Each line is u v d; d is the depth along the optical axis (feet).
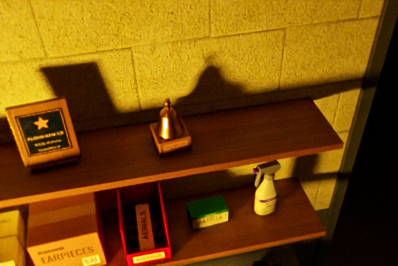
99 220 4.548
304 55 4.170
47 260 4.147
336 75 4.421
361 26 4.090
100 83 3.890
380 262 9.361
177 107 4.262
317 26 3.989
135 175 3.693
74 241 4.072
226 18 3.735
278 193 4.751
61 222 4.184
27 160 3.702
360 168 11.605
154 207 4.876
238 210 4.942
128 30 3.614
